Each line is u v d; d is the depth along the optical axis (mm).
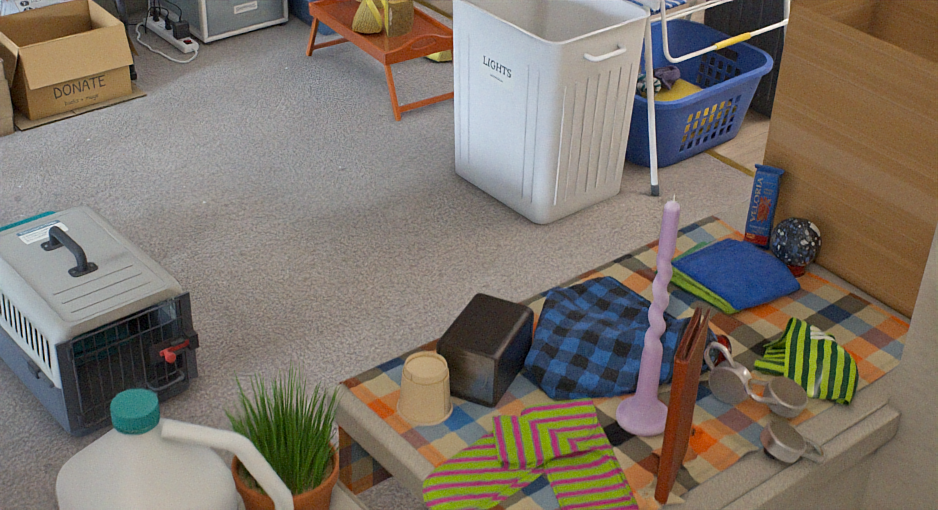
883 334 1580
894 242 1592
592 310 1588
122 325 3018
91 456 1205
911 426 1457
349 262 3329
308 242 3403
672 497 1318
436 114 4050
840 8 1682
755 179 1702
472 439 1395
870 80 1548
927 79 1481
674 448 1279
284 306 3157
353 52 4424
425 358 1421
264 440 1340
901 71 1507
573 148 3429
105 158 3750
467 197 3625
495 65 3402
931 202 1528
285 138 3886
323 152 3820
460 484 1329
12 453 2687
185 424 1198
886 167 1567
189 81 4195
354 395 1452
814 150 1654
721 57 4018
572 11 3609
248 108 4046
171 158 3762
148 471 1183
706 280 1620
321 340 3046
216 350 3001
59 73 3868
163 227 3444
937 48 1678
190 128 3922
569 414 1428
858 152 1596
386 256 3358
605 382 1450
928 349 1404
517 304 1480
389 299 3195
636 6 3413
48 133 3868
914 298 1592
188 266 3291
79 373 2901
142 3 4657
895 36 1726
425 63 4367
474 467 1351
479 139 3579
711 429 1412
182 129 3915
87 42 3905
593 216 3558
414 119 4017
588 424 1414
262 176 3689
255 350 3006
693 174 3775
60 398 2672
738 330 1569
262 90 4156
